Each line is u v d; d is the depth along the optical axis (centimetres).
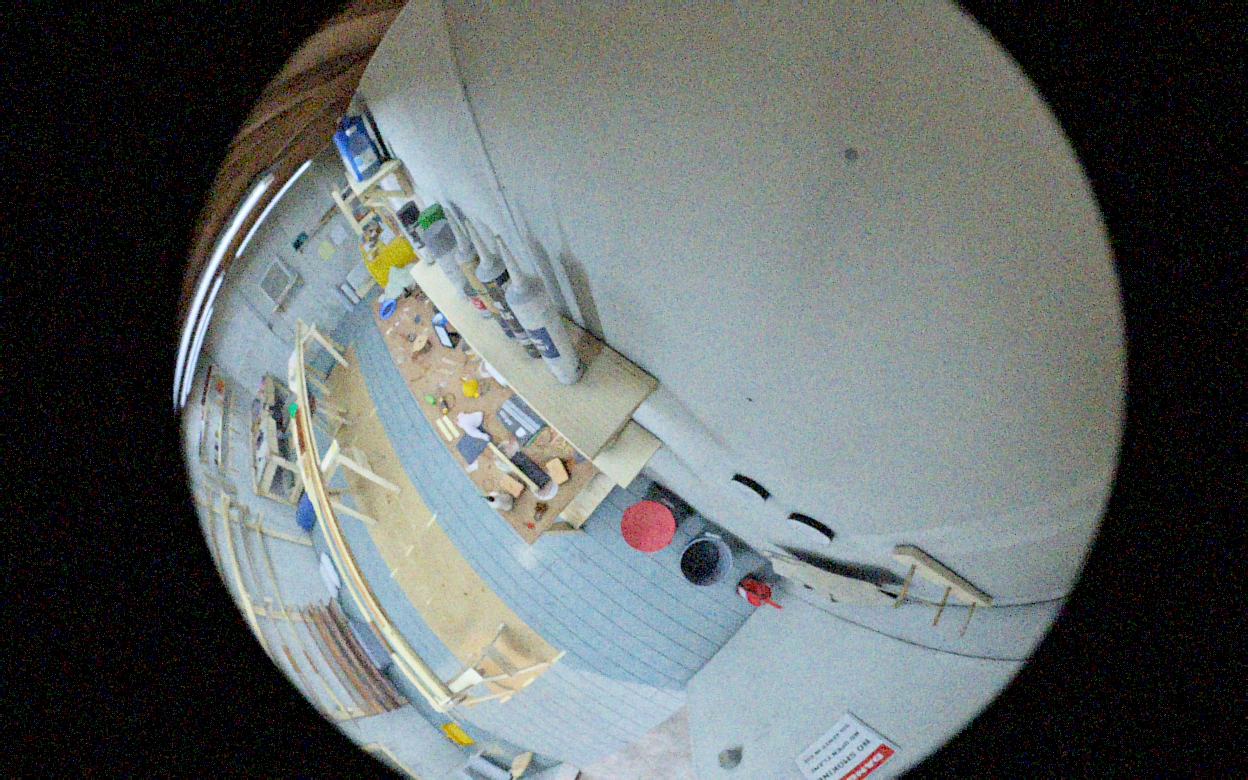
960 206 8.0
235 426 106.6
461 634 153.0
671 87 13.6
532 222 39.0
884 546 41.7
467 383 148.8
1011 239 6.3
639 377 53.3
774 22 6.9
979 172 5.8
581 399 52.0
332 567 154.1
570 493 127.7
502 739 94.7
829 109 9.6
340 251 270.0
